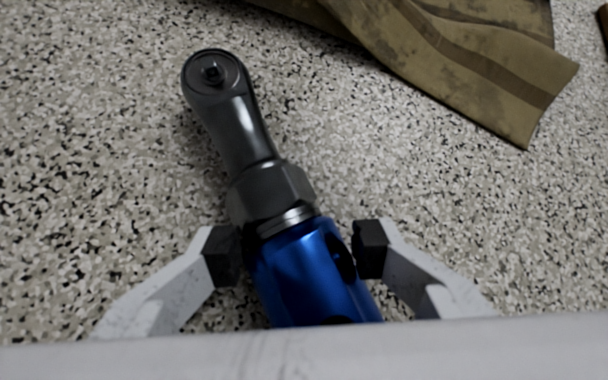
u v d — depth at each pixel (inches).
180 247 4.53
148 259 4.41
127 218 4.55
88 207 4.51
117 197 4.62
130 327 2.15
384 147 5.65
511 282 5.18
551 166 6.12
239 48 5.87
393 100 6.04
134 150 4.90
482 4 7.36
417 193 5.45
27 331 3.92
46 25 5.38
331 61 6.11
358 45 6.36
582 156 6.34
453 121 6.10
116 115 5.04
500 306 5.01
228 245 3.14
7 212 4.32
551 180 6.01
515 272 5.25
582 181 6.12
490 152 6.00
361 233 3.27
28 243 4.24
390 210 5.26
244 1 6.27
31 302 4.02
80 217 4.45
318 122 5.61
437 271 2.61
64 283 4.15
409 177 5.53
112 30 5.55
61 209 4.45
